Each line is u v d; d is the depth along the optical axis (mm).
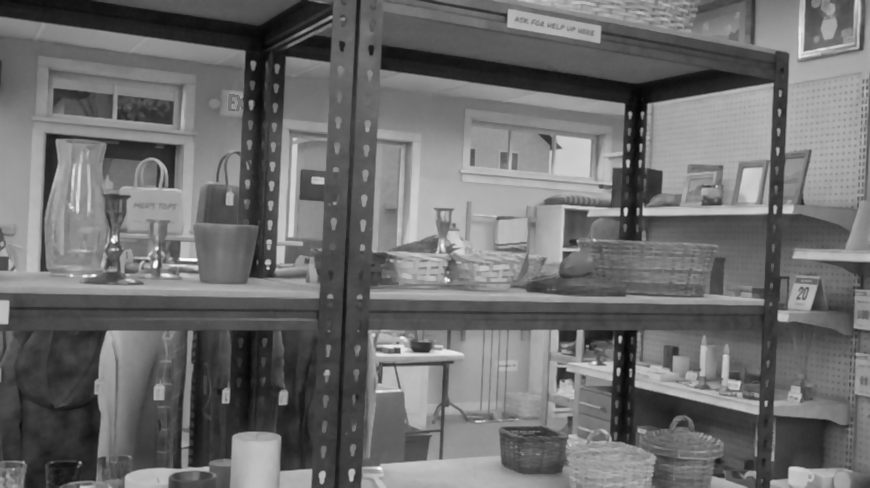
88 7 1692
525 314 1602
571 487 1796
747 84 1965
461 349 8043
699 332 4231
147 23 1737
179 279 1623
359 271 1589
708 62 1777
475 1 1541
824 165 3673
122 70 6700
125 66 6709
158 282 1490
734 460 3843
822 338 3648
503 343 8236
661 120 4511
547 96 7743
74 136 6623
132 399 2899
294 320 1409
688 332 4292
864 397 3475
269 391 1864
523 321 1597
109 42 6352
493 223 8165
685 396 3680
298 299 1411
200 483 1385
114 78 6787
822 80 3697
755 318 1851
